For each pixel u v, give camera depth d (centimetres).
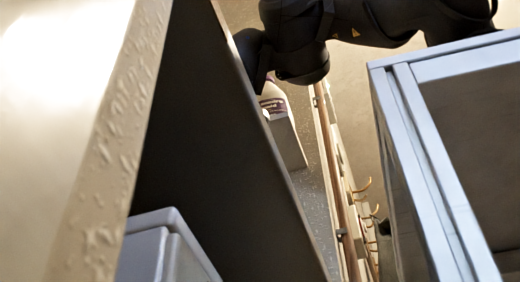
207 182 64.7
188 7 49.9
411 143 45.8
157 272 38.2
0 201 10.6
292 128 109.0
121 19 19.3
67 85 14.4
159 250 39.6
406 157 44.7
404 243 67.5
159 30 31.6
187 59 53.5
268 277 77.5
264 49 107.3
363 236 136.9
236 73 54.9
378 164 273.7
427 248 37.8
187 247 41.8
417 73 53.0
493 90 52.6
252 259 74.7
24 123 12.1
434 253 37.3
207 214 68.3
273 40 106.8
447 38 87.9
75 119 14.3
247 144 61.0
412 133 47.6
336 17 103.7
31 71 12.9
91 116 15.2
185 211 67.8
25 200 11.4
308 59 107.8
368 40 101.0
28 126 12.2
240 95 56.6
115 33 18.4
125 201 21.6
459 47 54.1
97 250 18.6
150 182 64.3
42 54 13.6
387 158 58.1
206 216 68.6
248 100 57.1
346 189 169.5
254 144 61.0
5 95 11.7
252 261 74.9
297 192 111.7
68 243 17.1
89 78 15.7
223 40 52.4
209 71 54.5
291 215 69.1
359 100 247.0
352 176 274.8
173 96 56.3
